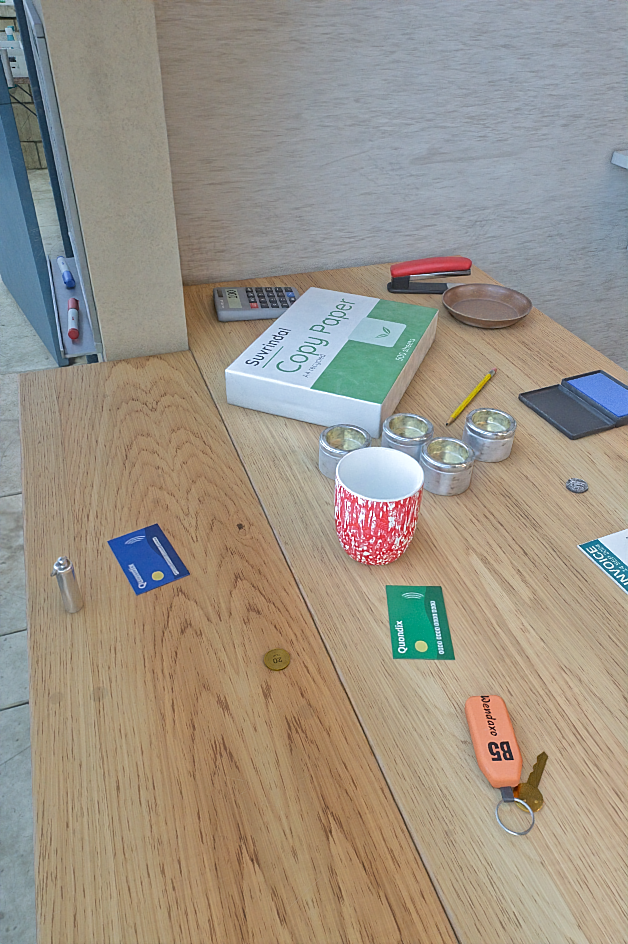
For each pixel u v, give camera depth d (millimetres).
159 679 578
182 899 448
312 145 1187
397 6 1109
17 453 2332
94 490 773
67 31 778
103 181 877
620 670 597
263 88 1110
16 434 2420
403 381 927
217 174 1161
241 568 682
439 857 471
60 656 595
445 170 1296
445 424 897
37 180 4901
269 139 1157
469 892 455
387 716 556
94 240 914
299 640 614
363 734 543
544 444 866
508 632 627
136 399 928
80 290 1330
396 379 884
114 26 790
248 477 804
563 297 1571
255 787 507
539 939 435
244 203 1203
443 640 616
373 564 686
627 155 1366
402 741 539
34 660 591
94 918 438
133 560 686
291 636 617
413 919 442
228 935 432
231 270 1265
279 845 475
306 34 1087
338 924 438
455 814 495
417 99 1203
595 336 1676
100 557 690
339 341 965
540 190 1391
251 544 710
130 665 589
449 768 522
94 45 794
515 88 1253
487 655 606
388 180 1269
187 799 499
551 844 480
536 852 476
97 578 667
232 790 505
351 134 1199
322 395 859
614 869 469
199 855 469
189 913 441
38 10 879
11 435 2415
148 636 614
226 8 1031
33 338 2999
